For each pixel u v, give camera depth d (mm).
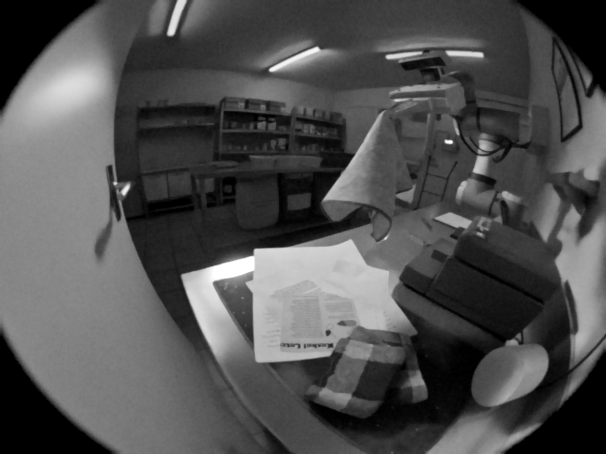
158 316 436
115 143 1642
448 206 958
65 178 122
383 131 215
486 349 168
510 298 174
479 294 217
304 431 95
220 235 1798
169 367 284
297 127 3195
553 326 121
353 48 1551
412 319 251
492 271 201
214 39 1241
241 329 224
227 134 2981
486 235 233
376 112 3163
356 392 124
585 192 130
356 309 275
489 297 203
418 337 217
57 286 80
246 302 273
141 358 192
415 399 108
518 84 914
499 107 1532
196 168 1552
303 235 2273
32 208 59
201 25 876
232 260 1689
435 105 205
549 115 402
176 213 2587
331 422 106
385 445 66
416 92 215
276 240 2112
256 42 1466
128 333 203
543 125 486
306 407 126
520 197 318
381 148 213
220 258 1694
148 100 1905
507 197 352
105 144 257
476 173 421
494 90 1415
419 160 2858
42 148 61
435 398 116
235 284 308
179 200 2813
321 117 3379
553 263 146
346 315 262
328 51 1717
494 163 387
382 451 58
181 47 1242
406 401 110
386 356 161
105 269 219
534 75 446
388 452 55
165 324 467
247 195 1771
